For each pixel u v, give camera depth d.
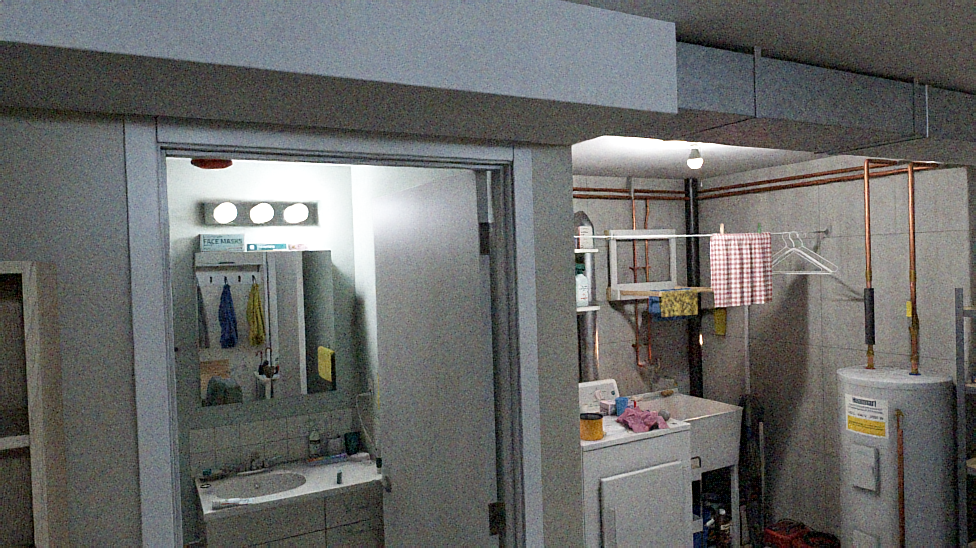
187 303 2.908
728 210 4.149
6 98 1.125
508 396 1.714
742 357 4.096
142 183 1.268
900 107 1.898
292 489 2.721
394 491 2.373
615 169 3.741
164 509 1.288
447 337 1.946
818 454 3.657
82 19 0.892
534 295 1.703
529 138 1.653
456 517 1.941
